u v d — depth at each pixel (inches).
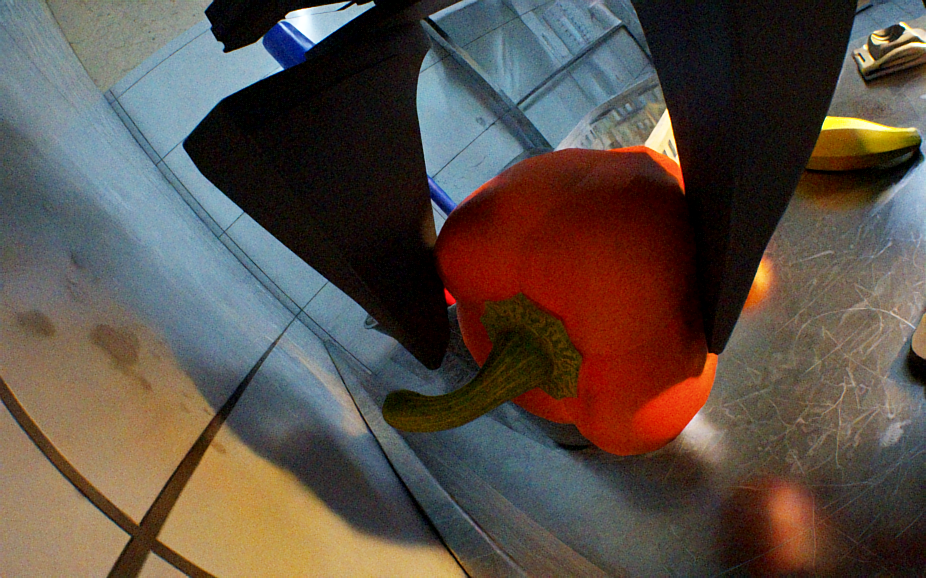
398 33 3.96
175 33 24.02
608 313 2.40
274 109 2.28
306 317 29.11
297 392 6.09
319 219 2.52
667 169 2.94
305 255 2.77
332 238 2.61
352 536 2.54
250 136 2.06
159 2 22.73
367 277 2.87
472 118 37.61
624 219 2.40
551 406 3.40
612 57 50.70
